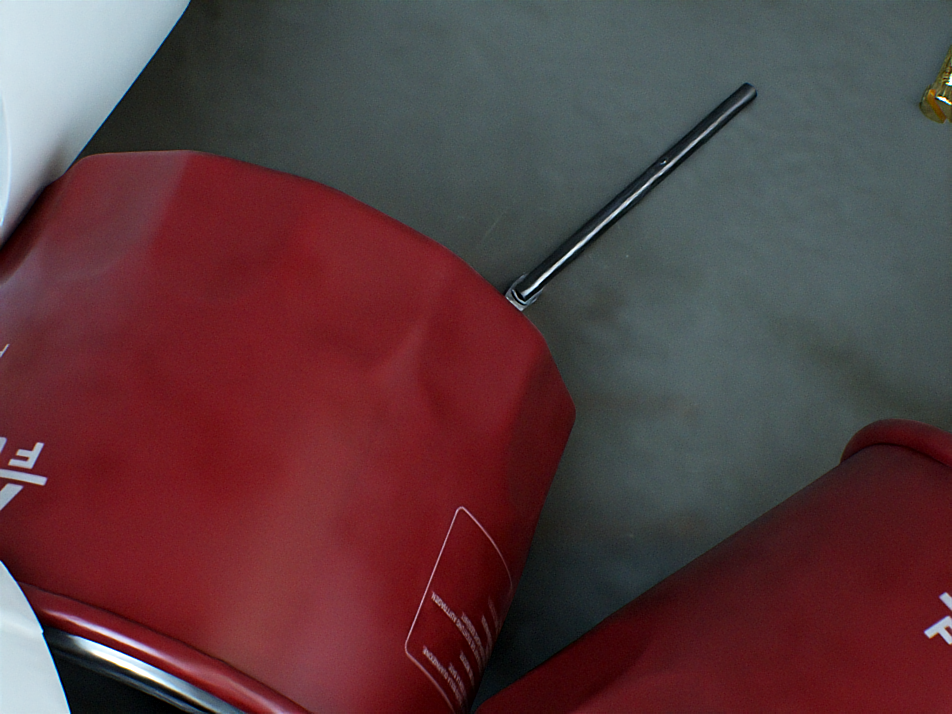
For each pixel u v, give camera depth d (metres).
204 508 0.338
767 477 0.448
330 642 0.341
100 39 0.380
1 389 0.354
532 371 0.375
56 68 0.369
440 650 0.358
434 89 0.481
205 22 0.486
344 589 0.344
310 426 0.348
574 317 0.460
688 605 0.351
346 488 0.347
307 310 0.355
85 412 0.346
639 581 0.439
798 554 0.350
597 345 0.458
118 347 0.350
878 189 0.474
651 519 0.444
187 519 0.337
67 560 0.334
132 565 0.333
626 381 0.455
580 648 0.358
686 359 0.457
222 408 0.345
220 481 0.341
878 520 0.349
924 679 0.329
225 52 0.483
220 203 0.363
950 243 0.469
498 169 0.473
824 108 0.481
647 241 0.468
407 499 0.353
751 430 0.452
